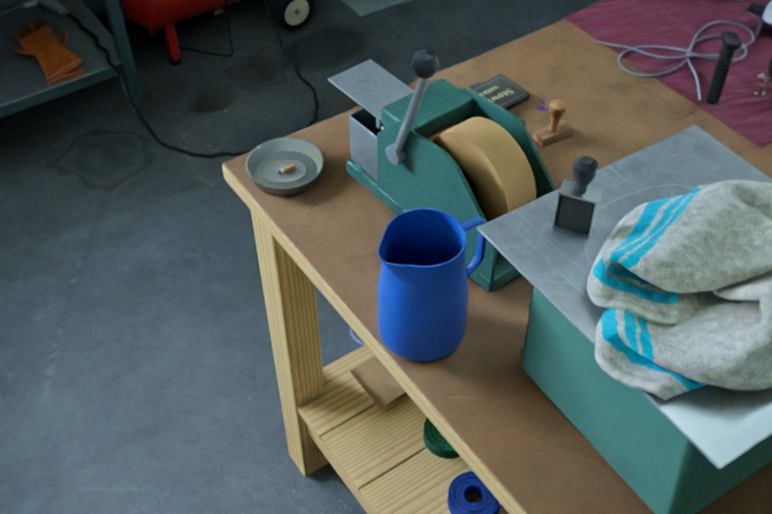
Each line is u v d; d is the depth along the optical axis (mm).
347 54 3086
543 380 1073
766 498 1000
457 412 1081
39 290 2354
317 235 1288
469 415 1078
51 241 2477
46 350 2218
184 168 2683
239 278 2378
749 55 1586
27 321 2282
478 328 1169
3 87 2631
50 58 2672
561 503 998
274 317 1620
